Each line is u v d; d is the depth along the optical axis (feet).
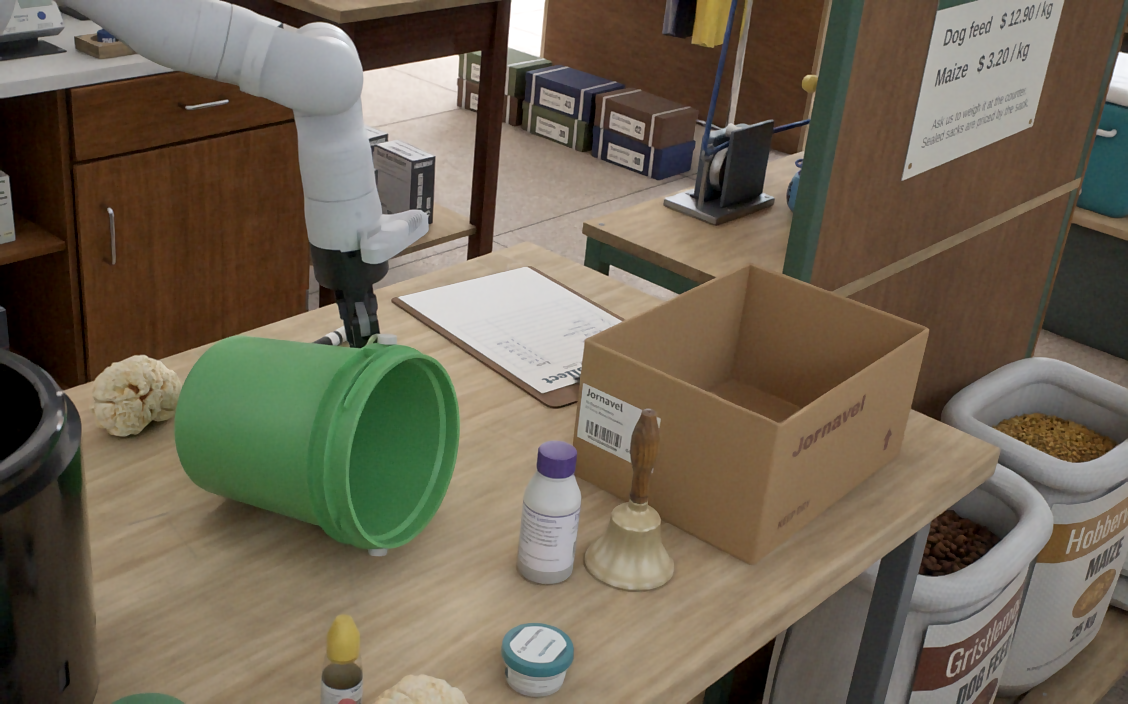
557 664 3.495
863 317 4.767
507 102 17.019
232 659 3.566
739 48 15.419
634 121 15.733
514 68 16.750
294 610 3.768
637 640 3.787
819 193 5.824
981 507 6.609
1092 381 7.552
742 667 7.129
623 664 3.691
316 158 4.231
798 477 4.178
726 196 6.986
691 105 17.894
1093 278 12.521
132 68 8.932
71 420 3.173
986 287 7.689
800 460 4.141
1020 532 6.027
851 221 6.151
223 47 3.991
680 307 4.707
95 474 4.273
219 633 3.653
